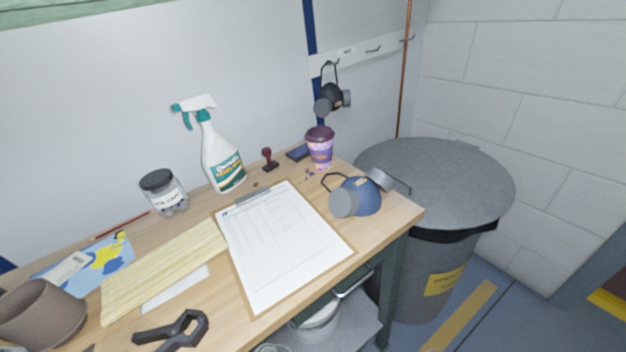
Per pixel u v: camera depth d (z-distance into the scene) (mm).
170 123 680
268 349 899
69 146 582
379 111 1151
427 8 1024
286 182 682
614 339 993
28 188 575
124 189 691
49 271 545
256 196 638
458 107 1098
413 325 1132
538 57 808
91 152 611
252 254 503
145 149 675
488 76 949
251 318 402
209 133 601
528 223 1064
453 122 1148
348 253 473
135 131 643
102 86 566
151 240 581
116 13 525
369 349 1081
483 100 1001
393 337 1105
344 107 950
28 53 483
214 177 643
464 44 970
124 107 607
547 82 816
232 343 380
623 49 661
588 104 760
